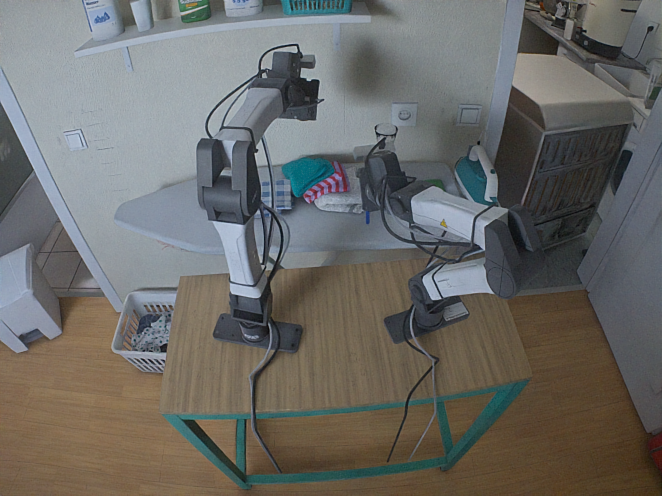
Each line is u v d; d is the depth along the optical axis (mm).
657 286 1417
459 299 970
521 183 1788
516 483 1377
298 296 1005
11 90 1111
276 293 1013
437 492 1394
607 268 1813
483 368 848
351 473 1356
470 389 818
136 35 930
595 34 2327
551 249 2267
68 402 1656
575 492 1308
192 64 1141
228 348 907
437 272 804
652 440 1349
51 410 1617
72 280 2198
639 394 1498
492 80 1194
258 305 826
